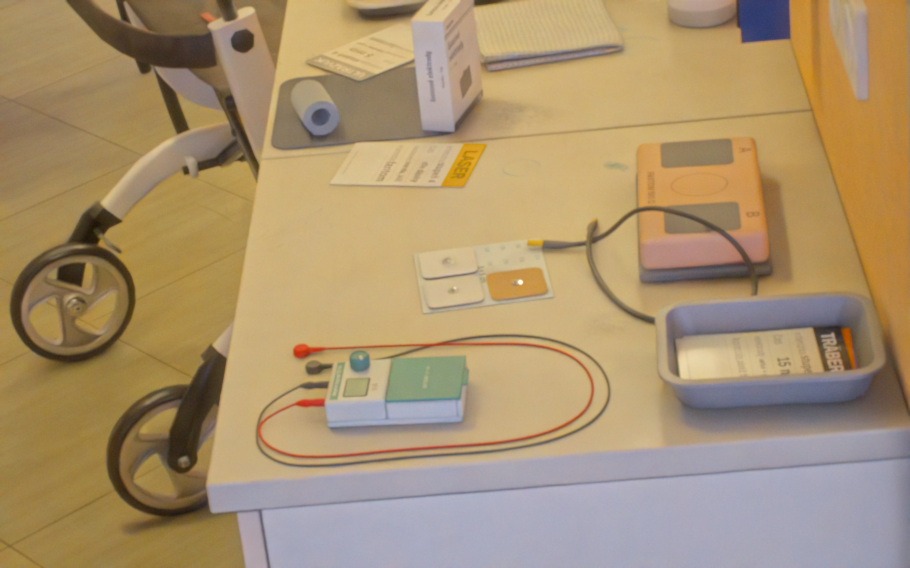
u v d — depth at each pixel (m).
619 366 1.983
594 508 1.895
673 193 2.161
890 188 1.877
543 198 2.273
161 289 4.051
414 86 2.533
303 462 1.903
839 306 1.981
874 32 1.892
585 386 1.961
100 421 3.685
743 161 2.203
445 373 1.955
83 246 3.782
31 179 4.498
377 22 2.711
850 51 1.964
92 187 4.439
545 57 2.557
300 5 2.782
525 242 2.195
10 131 4.707
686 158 2.221
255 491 1.891
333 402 1.933
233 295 4.005
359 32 2.690
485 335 2.049
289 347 2.070
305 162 2.400
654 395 1.937
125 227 4.276
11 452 3.632
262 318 2.121
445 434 1.918
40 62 5.010
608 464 1.875
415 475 1.882
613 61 2.544
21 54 5.060
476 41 2.462
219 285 4.042
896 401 1.892
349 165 2.380
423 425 1.933
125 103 4.772
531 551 1.915
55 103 4.808
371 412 1.933
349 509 1.898
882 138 1.898
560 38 2.584
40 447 3.636
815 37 2.311
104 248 3.810
